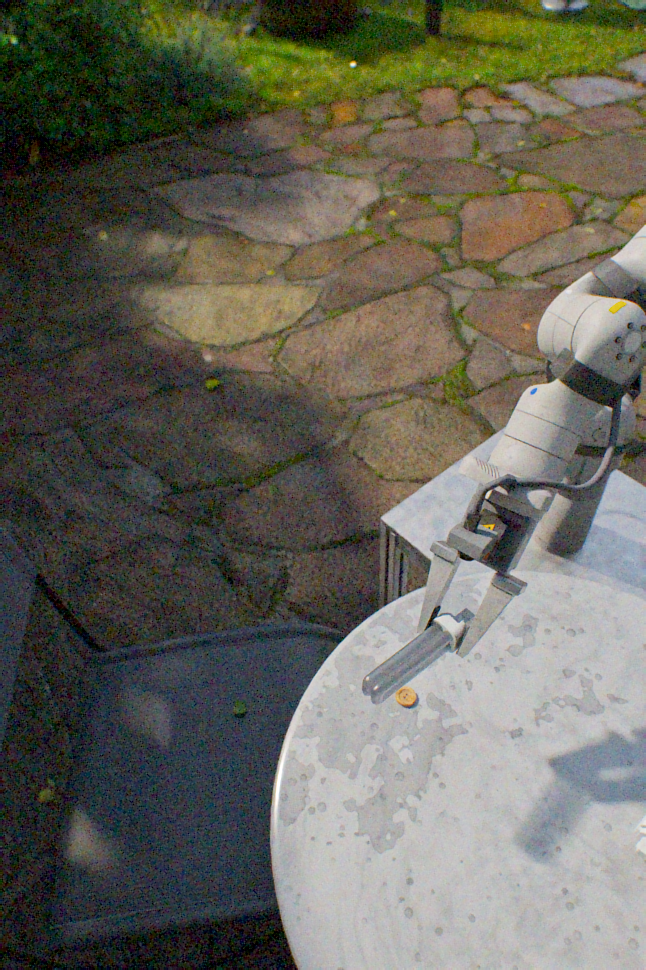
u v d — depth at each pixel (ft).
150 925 3.092
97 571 6.342
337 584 6.167
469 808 2.614
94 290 9.210
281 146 11.763
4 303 9.064
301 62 14.069
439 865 2.495
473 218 10.114
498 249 9.577
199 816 3.375
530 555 3.992
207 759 3.553
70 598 6.165
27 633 5.948
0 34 9.400
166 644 3.995
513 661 2.985
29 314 8.916
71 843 3.359
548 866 2.482
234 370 8.079
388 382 7.898
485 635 3.067
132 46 11.826
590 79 13.199
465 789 2.657
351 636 3.085
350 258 9.532
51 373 8.142
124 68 11.964
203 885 3.188
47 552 6.489
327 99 12.954
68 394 7.901
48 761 5.250
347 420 7.533
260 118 12.501
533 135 11.747
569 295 2.293
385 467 7.065
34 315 8.878
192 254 9.712
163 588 6.202
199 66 12.465
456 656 3.006
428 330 8.484
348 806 2.630
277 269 9.439
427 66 13.858
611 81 13.111
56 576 6.313
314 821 2.600
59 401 7.828
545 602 3.166
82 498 6.901
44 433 7.506
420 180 10.874
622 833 2.544
